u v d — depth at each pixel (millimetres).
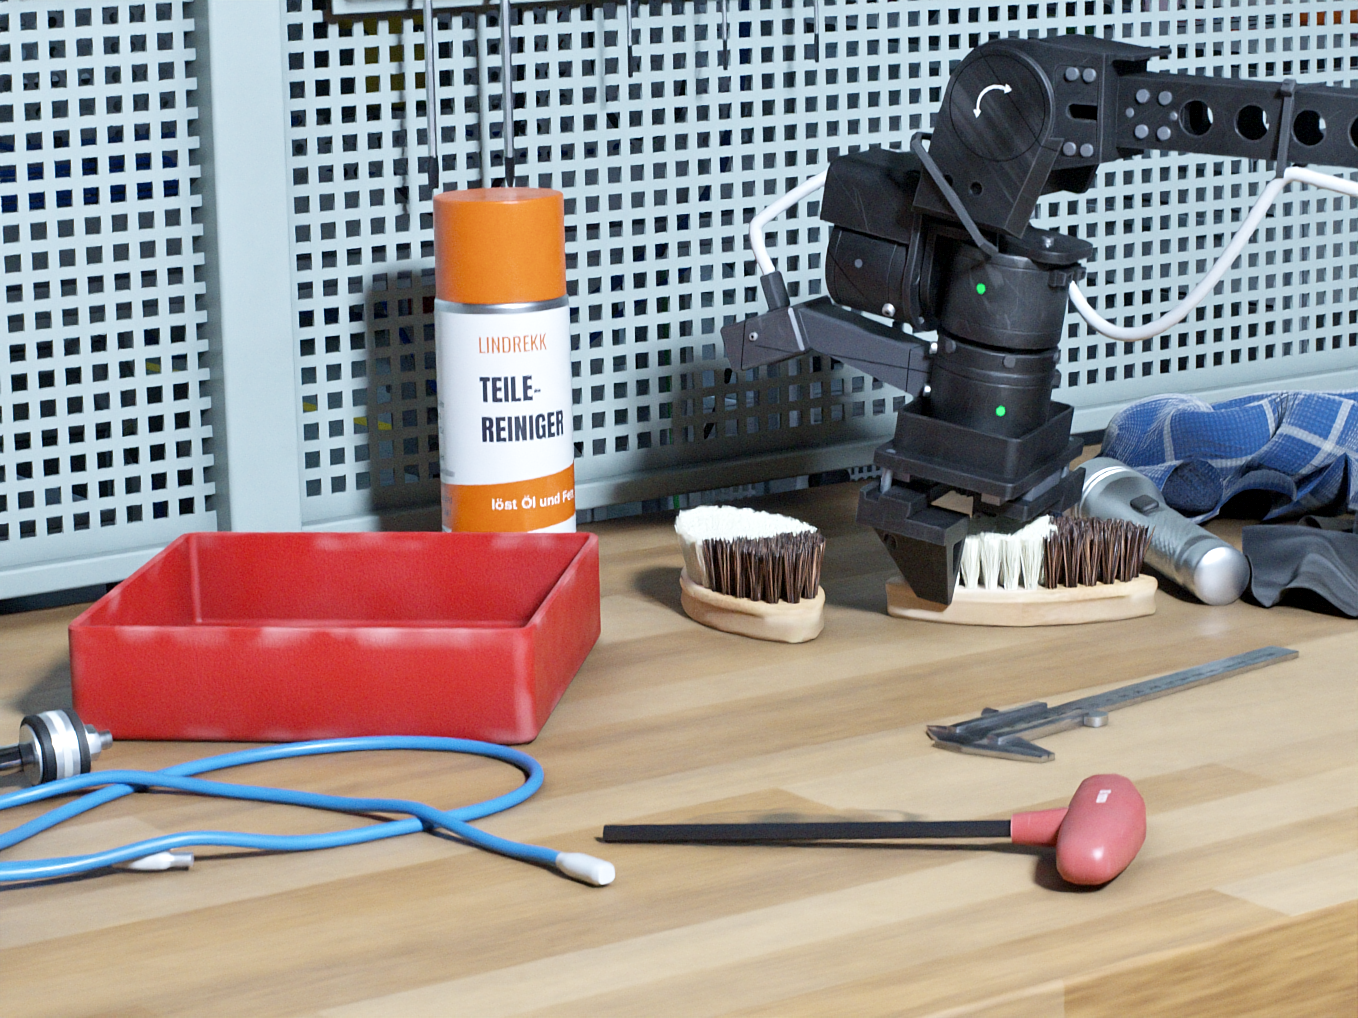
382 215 1821
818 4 1958
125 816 1393
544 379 1713
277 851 1342
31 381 1723
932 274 1664
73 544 1749
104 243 1735
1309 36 2173
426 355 4006
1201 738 1471
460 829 1344
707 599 1685
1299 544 1746
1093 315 1660
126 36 1725
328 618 1687
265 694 1491
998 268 1636
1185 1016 1210
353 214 1812
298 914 1264
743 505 1980
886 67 1991
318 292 1807
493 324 1700
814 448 1991
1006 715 1496
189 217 1759
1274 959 1231
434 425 1858
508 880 1300
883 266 1667
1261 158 1571
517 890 1288
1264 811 1363
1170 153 2121
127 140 1733
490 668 1478
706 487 1948
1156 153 2115
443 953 1218
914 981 1178
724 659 1627
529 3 1852
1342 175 2207
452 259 1704
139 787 1426
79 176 1722
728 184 3479
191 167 1755
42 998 1177
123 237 1740
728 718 1523
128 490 5586
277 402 1782
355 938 1236
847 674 1594
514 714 1480
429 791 1420
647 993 1172
